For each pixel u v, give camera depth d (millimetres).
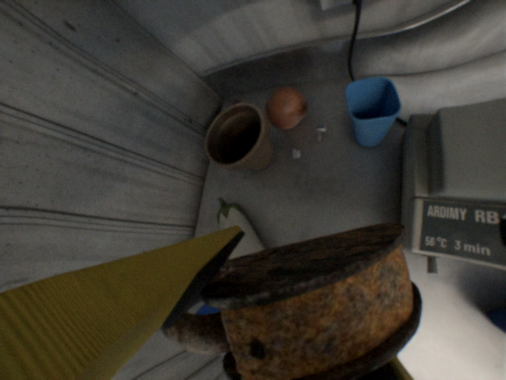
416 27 187
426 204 165
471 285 175
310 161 321
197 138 437
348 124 298
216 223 398
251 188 371
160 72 329
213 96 467
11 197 169
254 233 315
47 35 178
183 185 415
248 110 303
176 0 219
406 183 210
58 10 187
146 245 345
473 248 137
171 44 314
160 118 347
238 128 346
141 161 319
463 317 174
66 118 208
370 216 257
